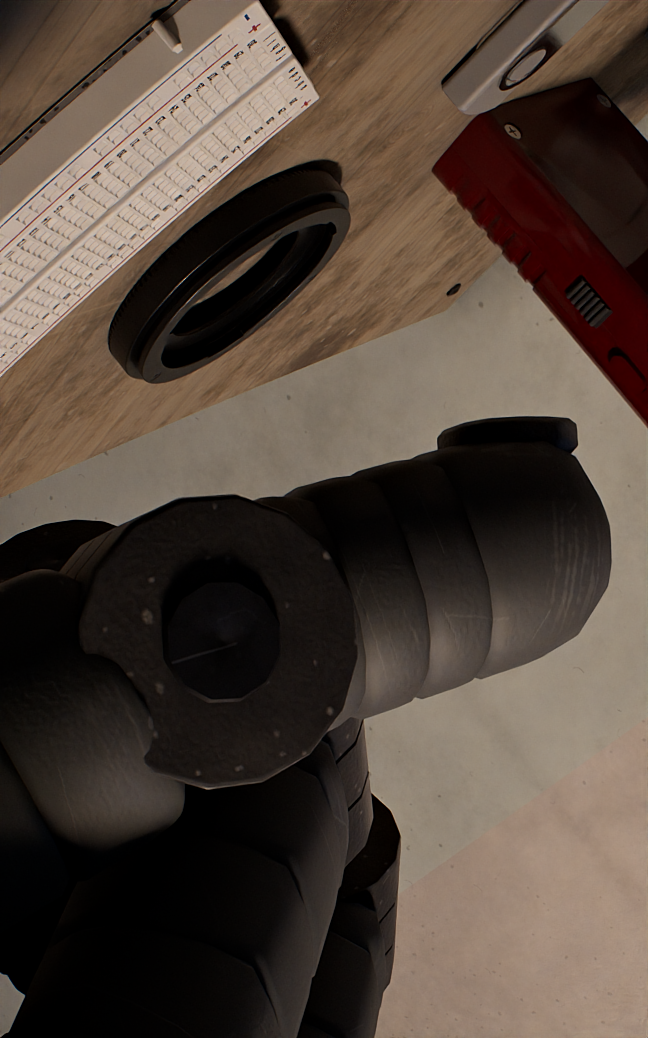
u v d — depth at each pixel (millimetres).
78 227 229
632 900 616
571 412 547
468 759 623
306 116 284
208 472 623
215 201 289
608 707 587
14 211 207
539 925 641
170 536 85
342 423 588
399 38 280
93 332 303
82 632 82
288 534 88
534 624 98
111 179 223
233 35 209
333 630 89
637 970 629
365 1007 119
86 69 204
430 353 561
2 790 79
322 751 108
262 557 87
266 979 94
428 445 576
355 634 90
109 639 83
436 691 98
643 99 466
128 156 220
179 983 88
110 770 83
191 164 240
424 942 671
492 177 366
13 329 245
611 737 591
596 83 400
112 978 87
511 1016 667
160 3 202
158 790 86
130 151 219
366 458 589
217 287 337
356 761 116
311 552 89
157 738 84
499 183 366
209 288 298
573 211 362
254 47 218
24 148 206
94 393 338
